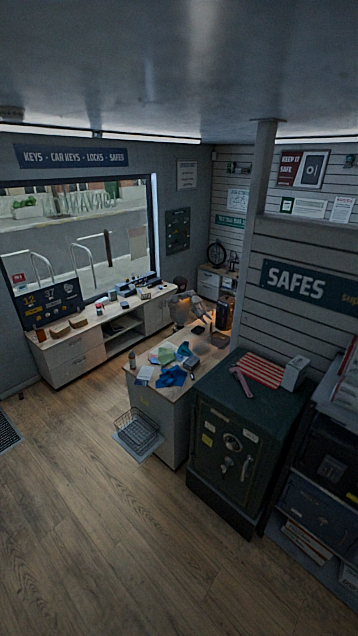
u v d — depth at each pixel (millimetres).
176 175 3665
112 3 317
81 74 592
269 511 1697
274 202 3779
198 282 4874
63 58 499
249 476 1554
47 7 329
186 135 2266
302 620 1579
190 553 1825
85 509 2043
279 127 1572
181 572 1743
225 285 4586
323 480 1287
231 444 1486
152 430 2121
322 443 1200
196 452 1854
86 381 3197
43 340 2776
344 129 1669
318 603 1638
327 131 1795
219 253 4606
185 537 1900
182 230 4136
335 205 3312
